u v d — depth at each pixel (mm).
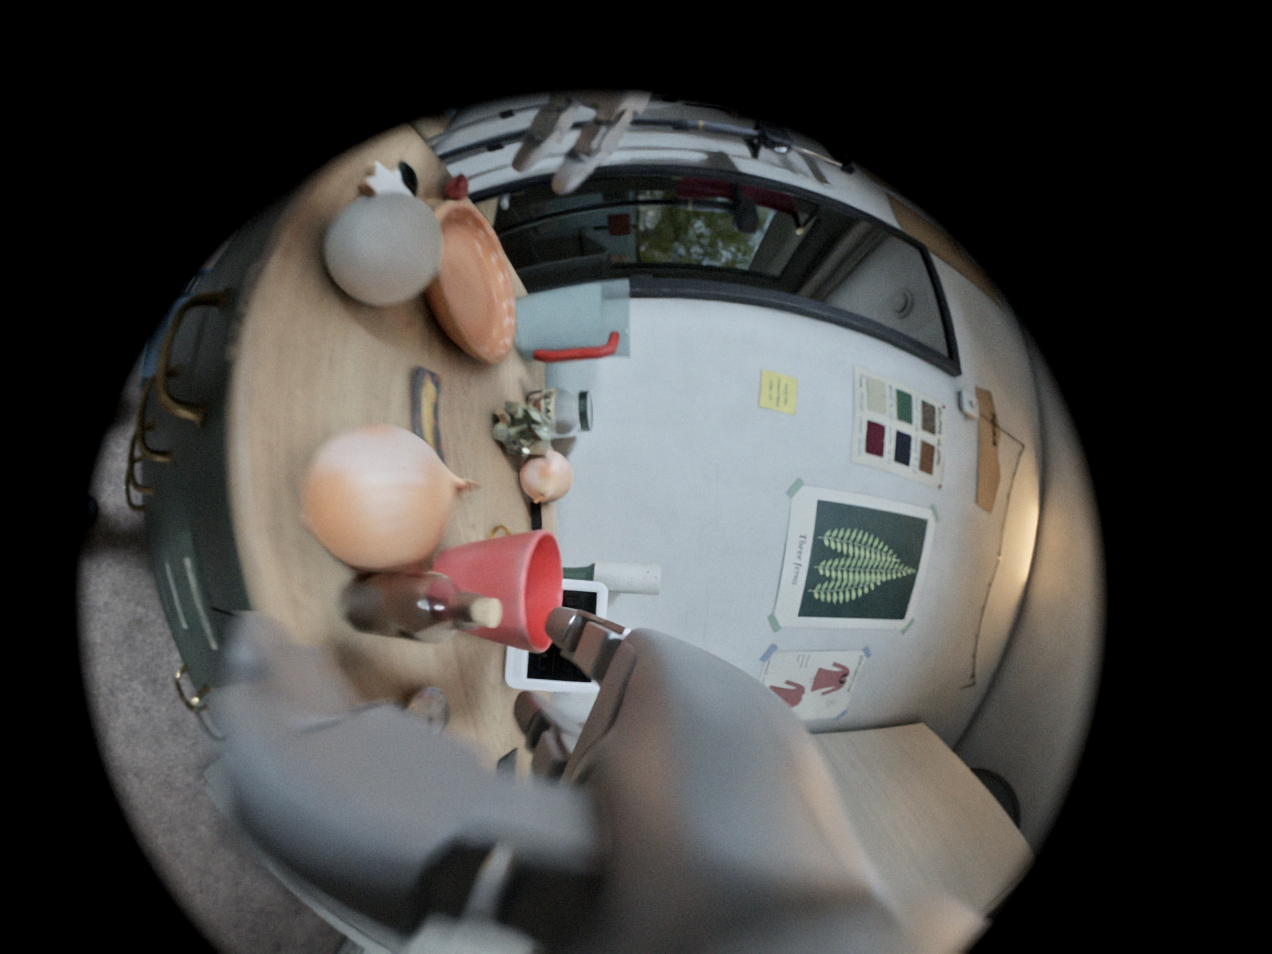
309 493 84
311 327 73
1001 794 228
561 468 346
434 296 129
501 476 322
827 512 438
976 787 269
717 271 308
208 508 96
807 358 349
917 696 518
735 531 485
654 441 456
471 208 106
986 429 264
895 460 369
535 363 372
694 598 540
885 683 525
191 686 309
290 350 69
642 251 313
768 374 376
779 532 470
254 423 66
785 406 391
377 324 111
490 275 189
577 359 274
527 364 345
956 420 293
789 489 439
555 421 365
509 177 248
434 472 113
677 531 503
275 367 66
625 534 520
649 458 467
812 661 539
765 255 273
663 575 535
